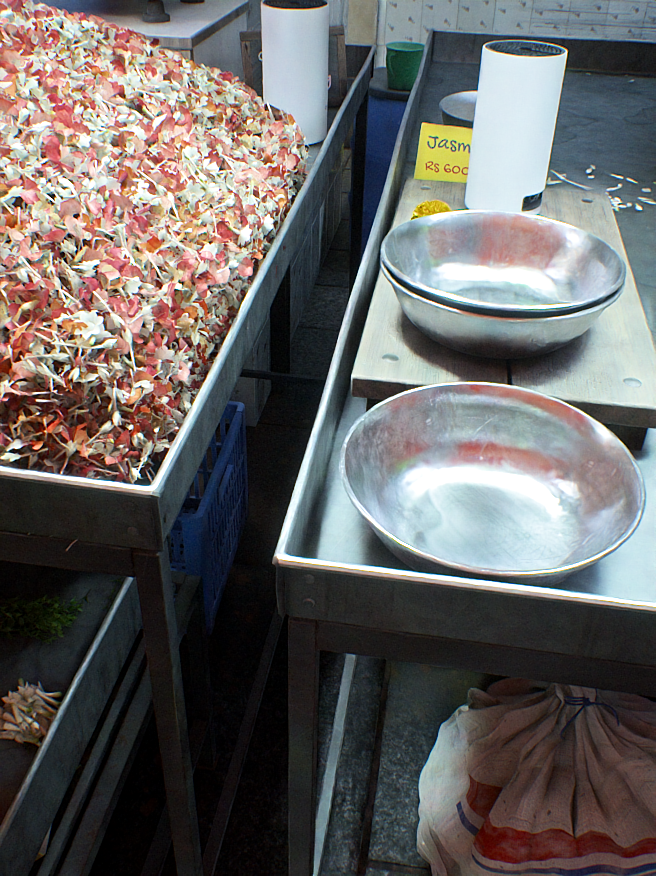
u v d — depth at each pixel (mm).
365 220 2859
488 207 1035
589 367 756
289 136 1036
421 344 783
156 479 570
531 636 561
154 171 795
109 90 833
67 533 605
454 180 1207
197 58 1275
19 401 621
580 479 669
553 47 980
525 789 1061
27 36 846
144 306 671
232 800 1013
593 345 790
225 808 999
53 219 678
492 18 3711
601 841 1025
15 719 932
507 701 1198
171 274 720
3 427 622
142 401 653
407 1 3727
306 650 607
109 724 959
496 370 748
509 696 1208
